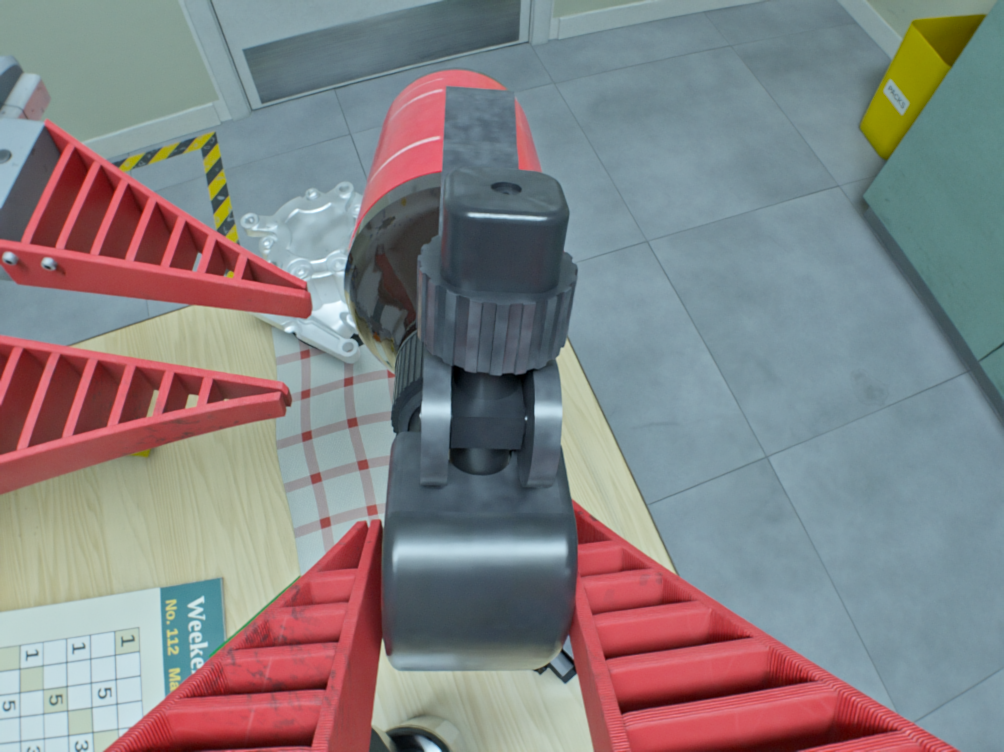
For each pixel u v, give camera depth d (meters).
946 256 1.424
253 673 0.078
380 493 0.620
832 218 1.713
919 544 1.351
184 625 0.559
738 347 1.538
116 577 0.578
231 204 1.671
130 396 0.136
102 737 0.516
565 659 0.532
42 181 0.157
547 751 0.533
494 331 0.067
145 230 0.149
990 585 1.315
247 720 0.070
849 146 1.830
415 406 0.149
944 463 1.430
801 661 0.069
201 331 0.687
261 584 0.582
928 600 1.301
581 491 0.628
